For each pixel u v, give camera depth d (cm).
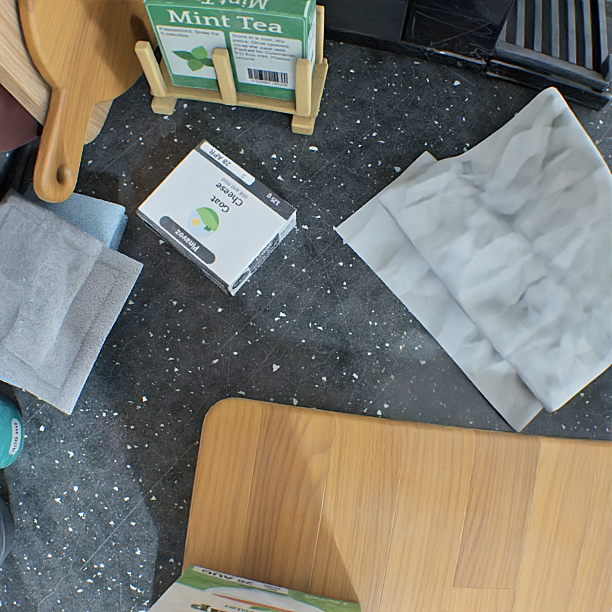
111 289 39.4
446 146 44.8
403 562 35.4
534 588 34.7
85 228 41.0
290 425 37.3
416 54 45.2
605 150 44.7
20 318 38.2
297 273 43.0
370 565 35.4
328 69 46.4
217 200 41.4
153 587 38.6
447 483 36.4
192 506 36.5
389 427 37.2
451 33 41.4
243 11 33.8
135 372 41.8
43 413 41.2
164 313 42.6
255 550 35.8
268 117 45.5
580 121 45.3
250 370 41.7
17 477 40.3
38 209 40.0
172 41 38.1
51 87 36.5
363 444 37.0
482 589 34.9
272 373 41.6
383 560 35.5
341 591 35.1
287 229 42.8
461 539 35.6
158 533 39.5
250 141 45.1
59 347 38.4
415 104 45.6
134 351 42.1
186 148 45.1
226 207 41.3
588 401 40.7
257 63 39.3
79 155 40.3
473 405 40.9
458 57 44.1
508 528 35.7
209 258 40.6
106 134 45.6
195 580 32.1
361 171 44.5
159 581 38.7
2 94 36.6
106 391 41.5
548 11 46.0
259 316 42.4
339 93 45.9
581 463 36.3
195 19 35.2
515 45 42.9
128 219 44.1
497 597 34.7
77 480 40.2
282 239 43.4
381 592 35.0
